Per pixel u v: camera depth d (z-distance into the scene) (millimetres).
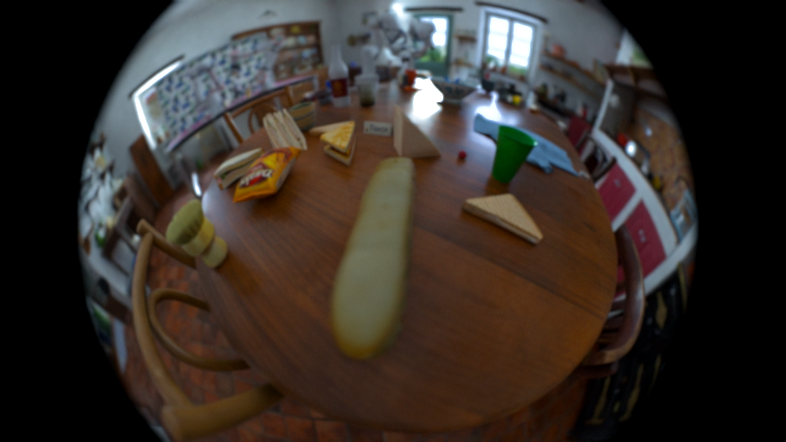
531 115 843
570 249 225
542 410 418
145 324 60
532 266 213
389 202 196
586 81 1189
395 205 193
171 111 950
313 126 524
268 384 148
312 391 130
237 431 340
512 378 128
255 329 167
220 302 181
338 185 328
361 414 118
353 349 116
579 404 318
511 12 1137
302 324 177
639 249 426
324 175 351
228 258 228
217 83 957
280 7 1497
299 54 2720
